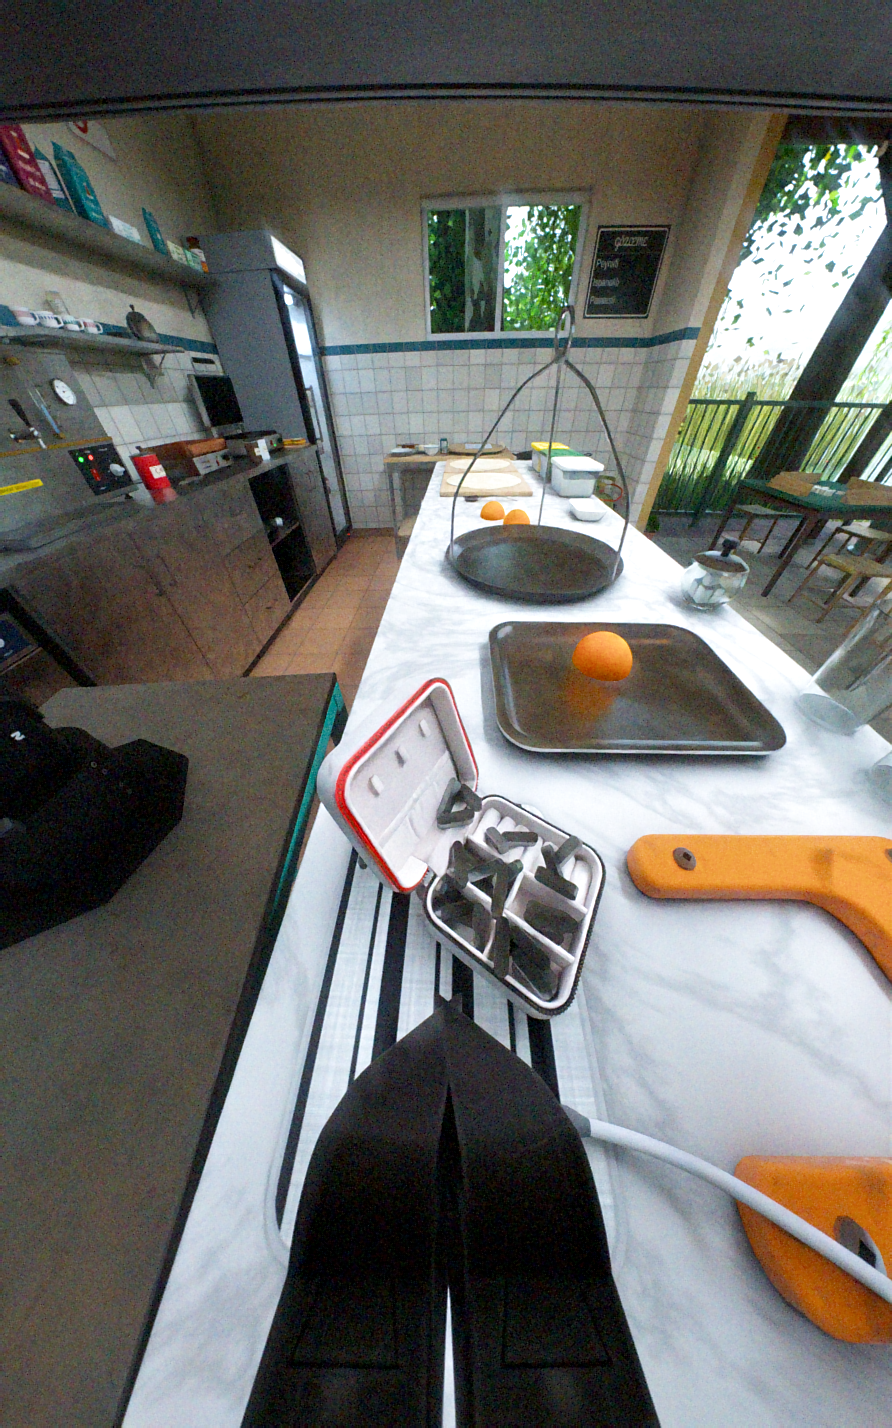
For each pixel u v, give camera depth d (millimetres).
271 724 419
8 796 252
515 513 788
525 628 437
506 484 1094
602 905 220
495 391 2793
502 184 2059
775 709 348
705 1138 147
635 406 2761
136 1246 156
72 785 264
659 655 415
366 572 2955
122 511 1140
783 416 4175
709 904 218
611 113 1861
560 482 1027
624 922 213
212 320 2119
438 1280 53
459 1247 57
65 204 1237
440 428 2990
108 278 1509
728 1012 179
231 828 319
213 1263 127
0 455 917
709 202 1869
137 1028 215
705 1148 145
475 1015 180
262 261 1939
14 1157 175
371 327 2548
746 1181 131
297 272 2212
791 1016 176
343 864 241
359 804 175
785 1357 110
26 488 982
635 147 1937
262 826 320
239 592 1741
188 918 263
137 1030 214
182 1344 115
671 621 481
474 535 718
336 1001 185
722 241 1841
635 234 2169
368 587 2729
